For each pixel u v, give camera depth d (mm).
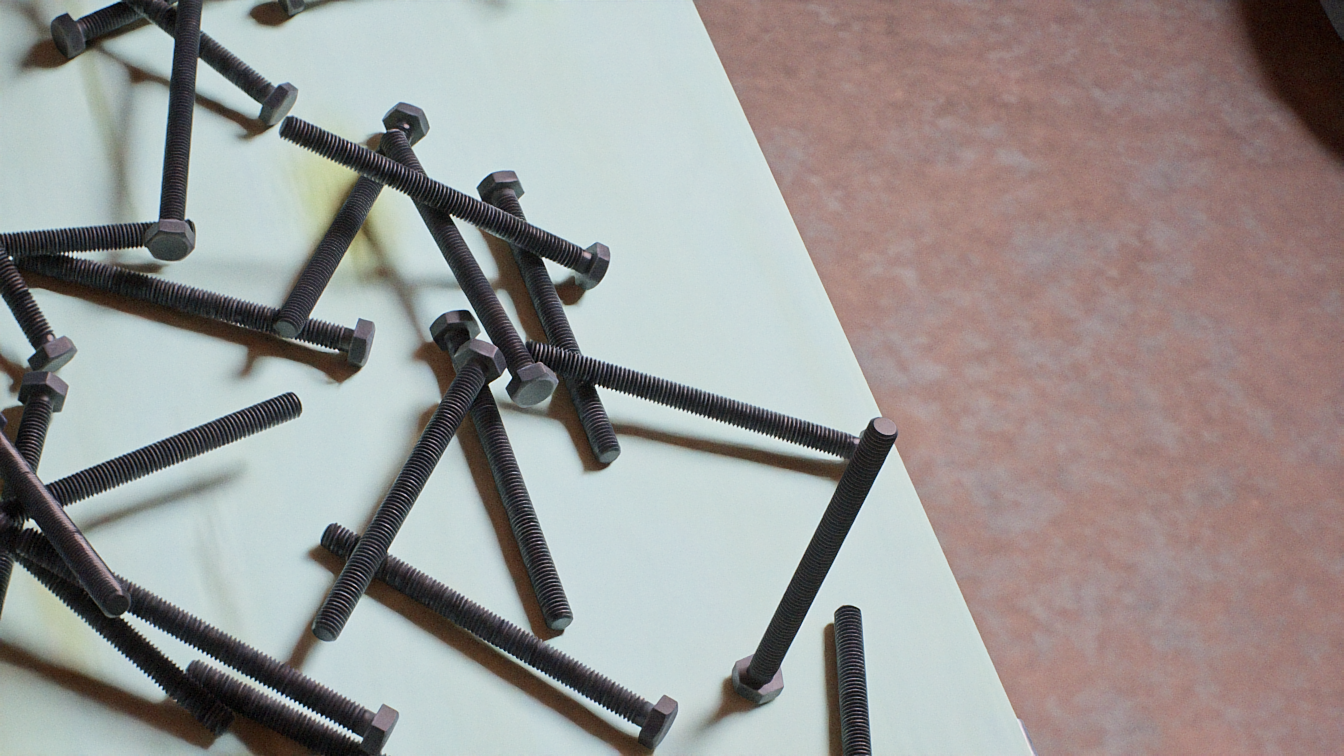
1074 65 1390
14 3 816
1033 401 1248
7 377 725
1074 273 1300
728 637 727
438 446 723
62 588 666
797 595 686
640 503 749
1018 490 1215
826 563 677
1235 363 1277
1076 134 1359
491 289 761
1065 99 1374
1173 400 1259
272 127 808
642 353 785
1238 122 1380
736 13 1383
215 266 768
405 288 779
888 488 774
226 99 811
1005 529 1201
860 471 651
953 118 1355
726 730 708
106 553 697
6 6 815
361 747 659
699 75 867
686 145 845
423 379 759
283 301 765
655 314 796
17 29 810
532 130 833
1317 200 1352
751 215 832
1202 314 1294
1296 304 1306
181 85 778
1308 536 1219
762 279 815
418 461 718
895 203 1314
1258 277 1314
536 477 746
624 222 817
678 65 868
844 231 1299
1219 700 1158
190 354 745
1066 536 1203
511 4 868
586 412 757
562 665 697
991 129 1353
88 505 705
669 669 716
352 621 702
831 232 1297
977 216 1315
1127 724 1145
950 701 731
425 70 839
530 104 840
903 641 740
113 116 796
